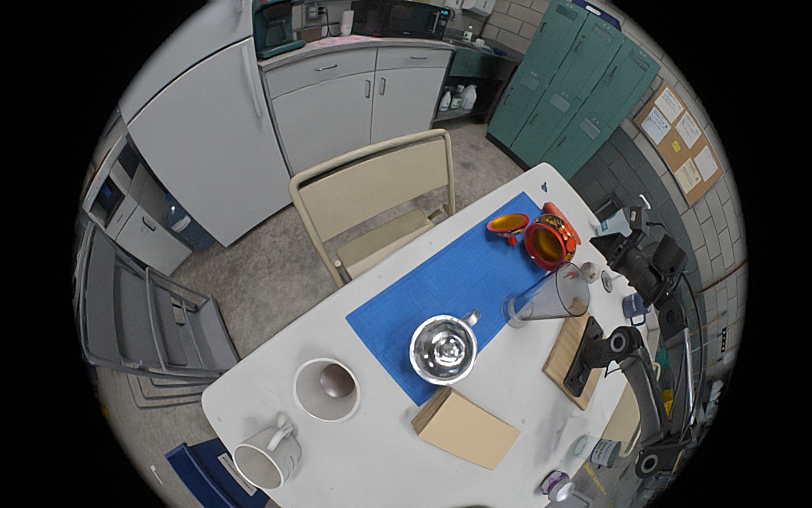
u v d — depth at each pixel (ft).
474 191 4.834
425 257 1.253
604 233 1.555
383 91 2.941
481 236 1.372
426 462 0.835
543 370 1.093
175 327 1.509
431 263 1.241
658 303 0.605
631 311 1.318
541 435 0.945
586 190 4.979
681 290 2.659
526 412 1.001
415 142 5.199
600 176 4.259
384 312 1.100
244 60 0.903
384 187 1.686
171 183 1.391
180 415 1.784
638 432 0.862
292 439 0.737
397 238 2.386
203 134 1.369
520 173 5.556
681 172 1.482
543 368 1.105
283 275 3.418
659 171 2.268
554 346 1.171
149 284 1.217
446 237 1.326
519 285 1.291
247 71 1.068
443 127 5.753
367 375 0.976
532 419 0.986
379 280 1.160
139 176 1.125
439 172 1.917
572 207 1.761
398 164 1.634
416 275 1.200
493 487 0.781
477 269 1.278
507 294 1.253
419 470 0.810
